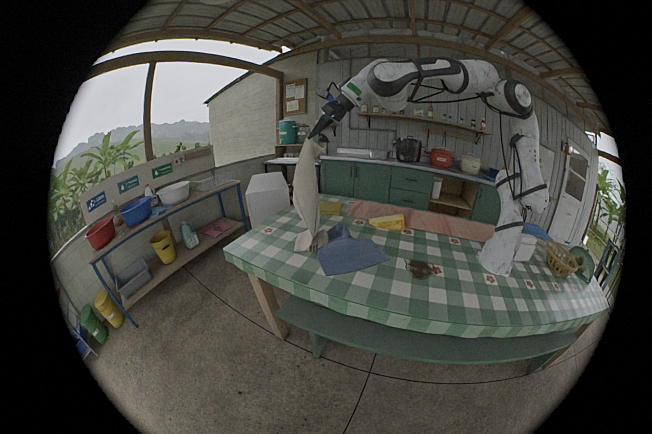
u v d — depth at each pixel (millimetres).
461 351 489
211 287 1298
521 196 364
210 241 1584
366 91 424
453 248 666
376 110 2073
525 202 355
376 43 1746
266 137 3123
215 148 3824
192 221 1711
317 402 609
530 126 255
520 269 483
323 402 611
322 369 806
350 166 2160
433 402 526
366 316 461
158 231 1274
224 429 312
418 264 586
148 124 870
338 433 431
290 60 2254
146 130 875
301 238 704
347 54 2895
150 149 997
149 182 1072
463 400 465
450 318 371
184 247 1441
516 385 341
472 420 301
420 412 489
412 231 800
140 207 787
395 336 620
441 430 331
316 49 2015
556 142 1039
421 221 896
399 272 554
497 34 560
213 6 464
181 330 830
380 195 2177
